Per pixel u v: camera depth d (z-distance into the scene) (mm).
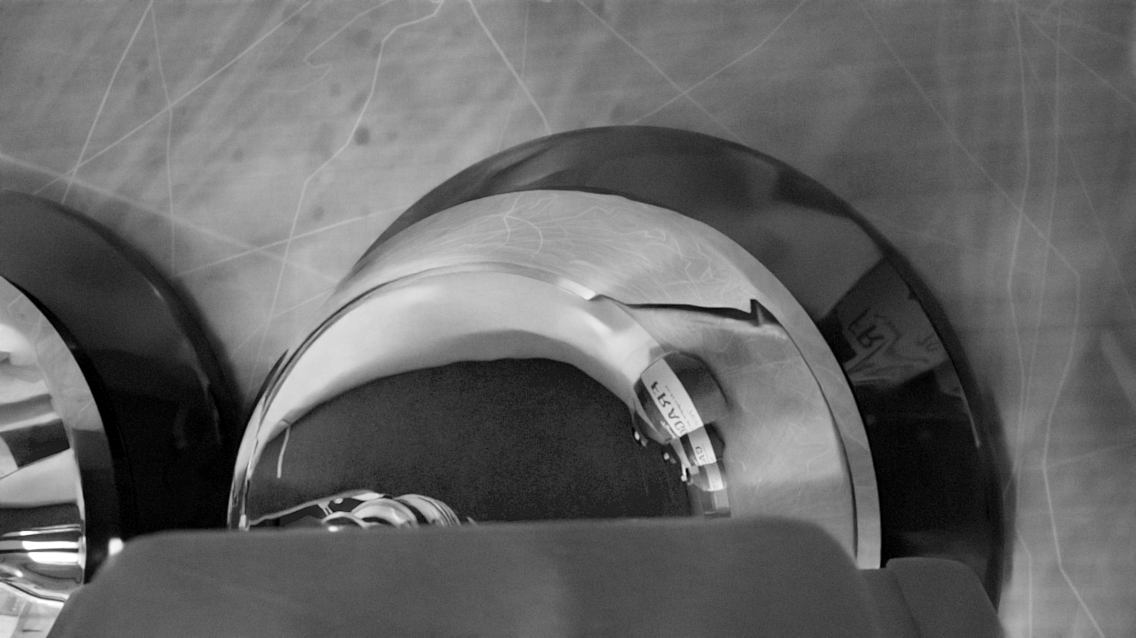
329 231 265
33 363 257
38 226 277
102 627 86
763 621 84
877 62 235
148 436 264
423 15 260
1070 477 225
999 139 229
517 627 84
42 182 285
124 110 279
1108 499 223
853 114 236
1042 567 225
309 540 94
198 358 268
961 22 232
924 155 233
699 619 85
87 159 282
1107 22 225
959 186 231
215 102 273
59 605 252
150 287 271
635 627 84
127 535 265
